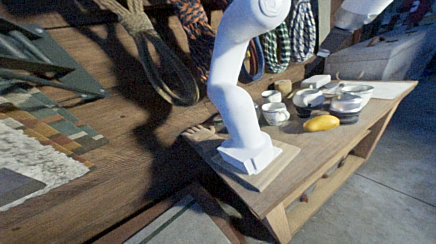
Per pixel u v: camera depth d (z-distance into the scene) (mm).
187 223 606
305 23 629
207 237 541
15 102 328
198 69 476
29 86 362
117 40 460
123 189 691
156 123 639
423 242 645
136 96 555
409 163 980
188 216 632
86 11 346
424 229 681
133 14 338
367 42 978
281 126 565
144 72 535
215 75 358
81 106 483
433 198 778
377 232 710
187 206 675
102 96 475
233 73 365
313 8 673
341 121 475
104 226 723
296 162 390
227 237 534
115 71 490
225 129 649
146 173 720
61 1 373
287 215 793
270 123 576
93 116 512
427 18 1762
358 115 470
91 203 639
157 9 479
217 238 529
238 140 354
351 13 283
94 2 345
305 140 460
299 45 632
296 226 738
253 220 889
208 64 651
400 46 708
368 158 1087
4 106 283
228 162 414
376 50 711
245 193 343
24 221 536
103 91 489
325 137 451
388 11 2215
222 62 343
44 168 266
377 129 811
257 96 902
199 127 687
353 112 438
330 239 727
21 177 203
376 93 615
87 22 411
